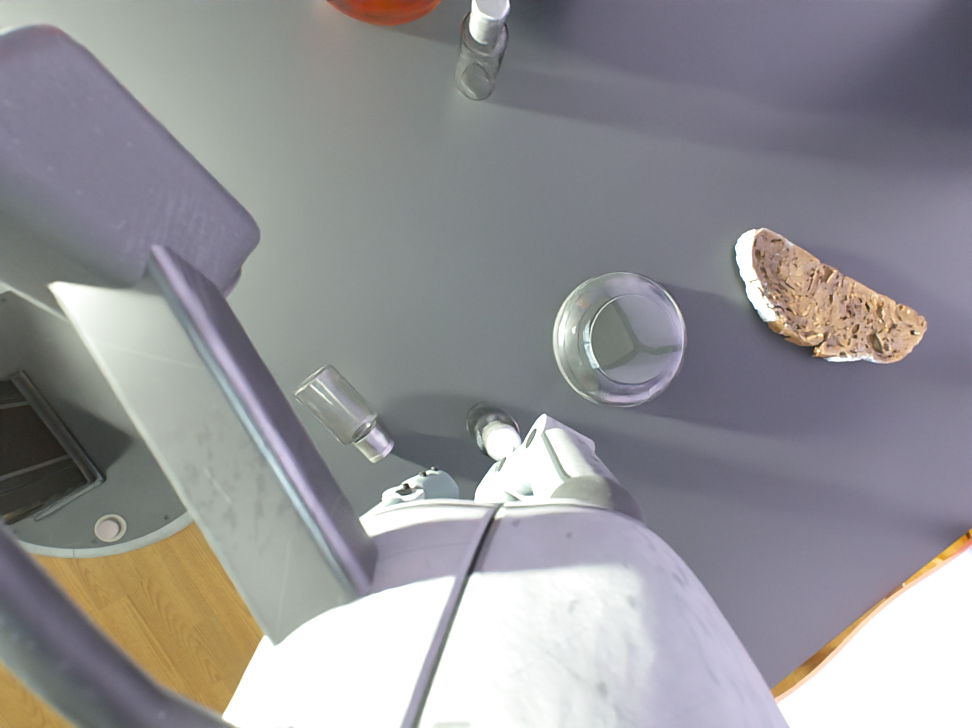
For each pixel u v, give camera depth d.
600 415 0.320
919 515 0.371
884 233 0.360
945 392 0.373
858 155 0.354
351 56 0.285
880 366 0.362
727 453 0.338
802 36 0.343
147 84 0.265
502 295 0.305
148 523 0.724
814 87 0.346
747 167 0.337
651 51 0.321
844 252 0.353
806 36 0.343
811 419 0.351
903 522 0.368
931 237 0.368
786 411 0.347
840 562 0.358
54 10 0.256
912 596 0.360
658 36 0.322
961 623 0.327
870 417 0.361
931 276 0.369
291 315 0.281
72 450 0.694
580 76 0.312
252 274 0.277
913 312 0.345
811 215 0.347
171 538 0.948
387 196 0.290
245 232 0.050
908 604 0.356
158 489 0.725
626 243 0.321
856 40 0.351
